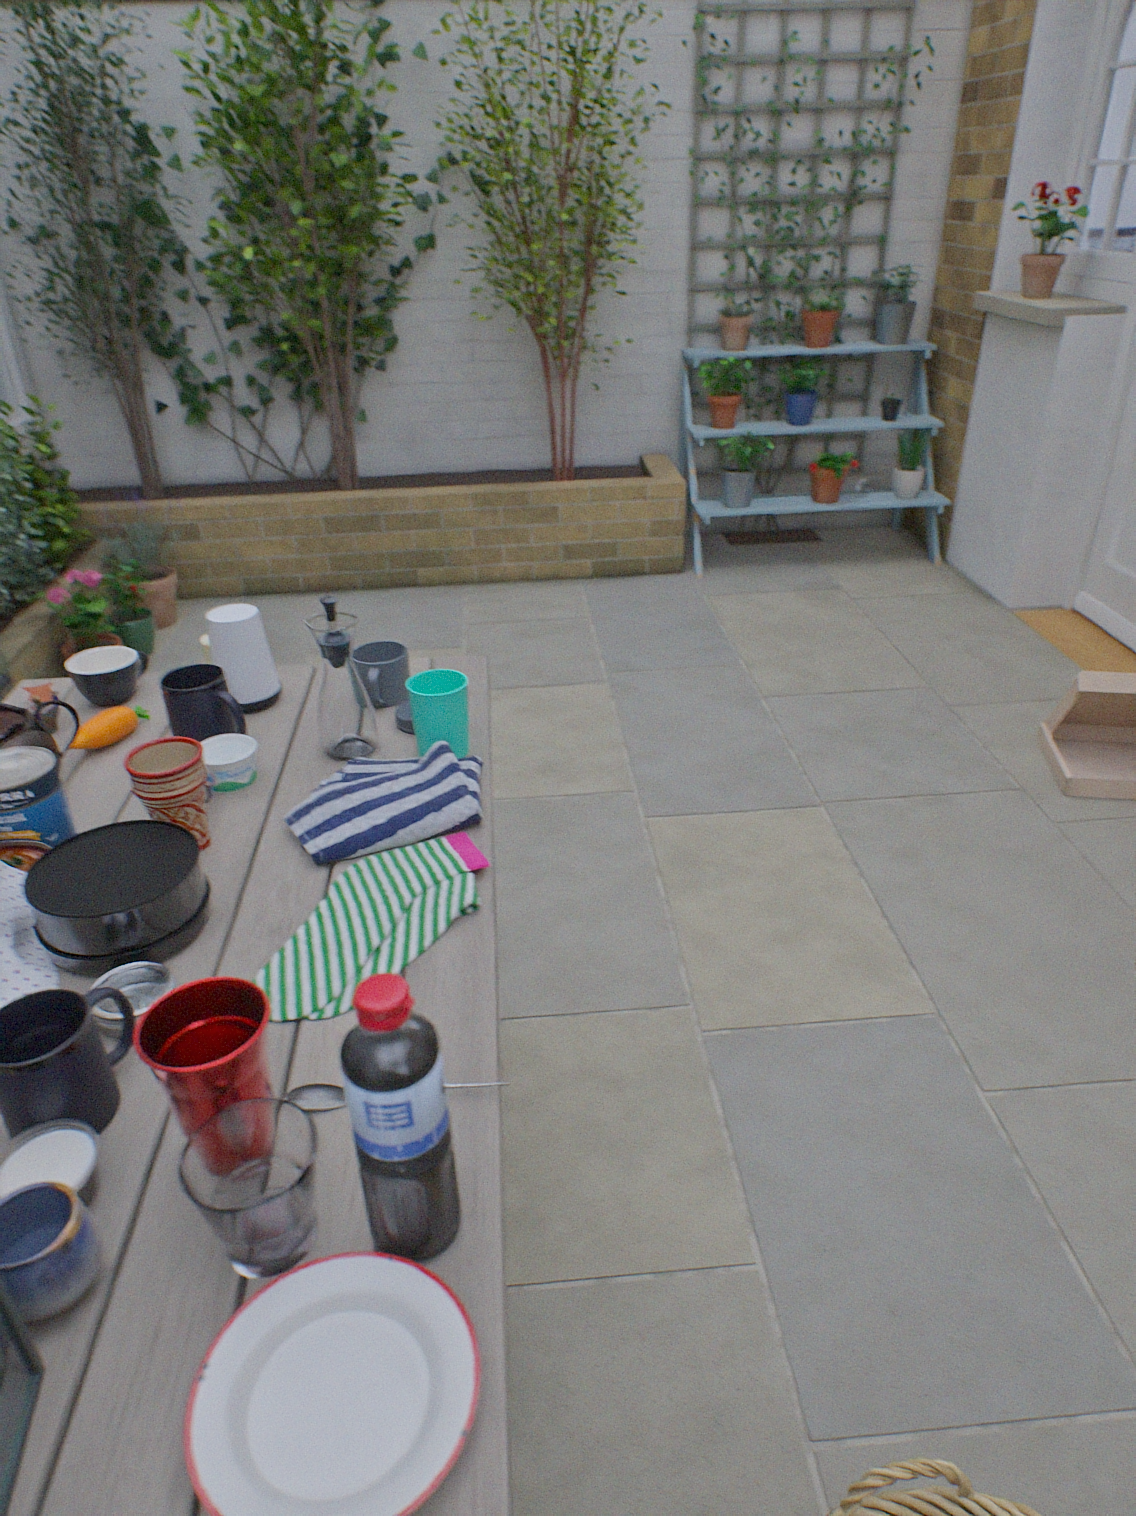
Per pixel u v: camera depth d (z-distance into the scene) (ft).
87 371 12.473
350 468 13.074
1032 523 11.397
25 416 12.858
